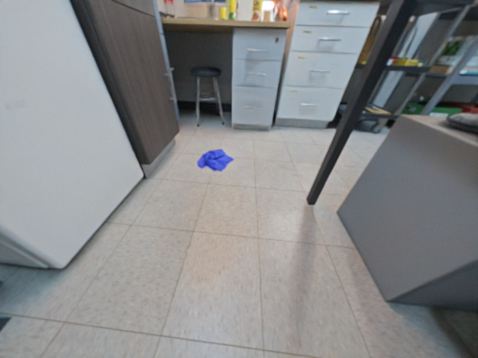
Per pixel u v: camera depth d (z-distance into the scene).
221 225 0.668
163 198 0.778
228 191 0.834
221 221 0.684
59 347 0.383
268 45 1.095
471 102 1.570
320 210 0.752
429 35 1.385
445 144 0.357
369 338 0.414
